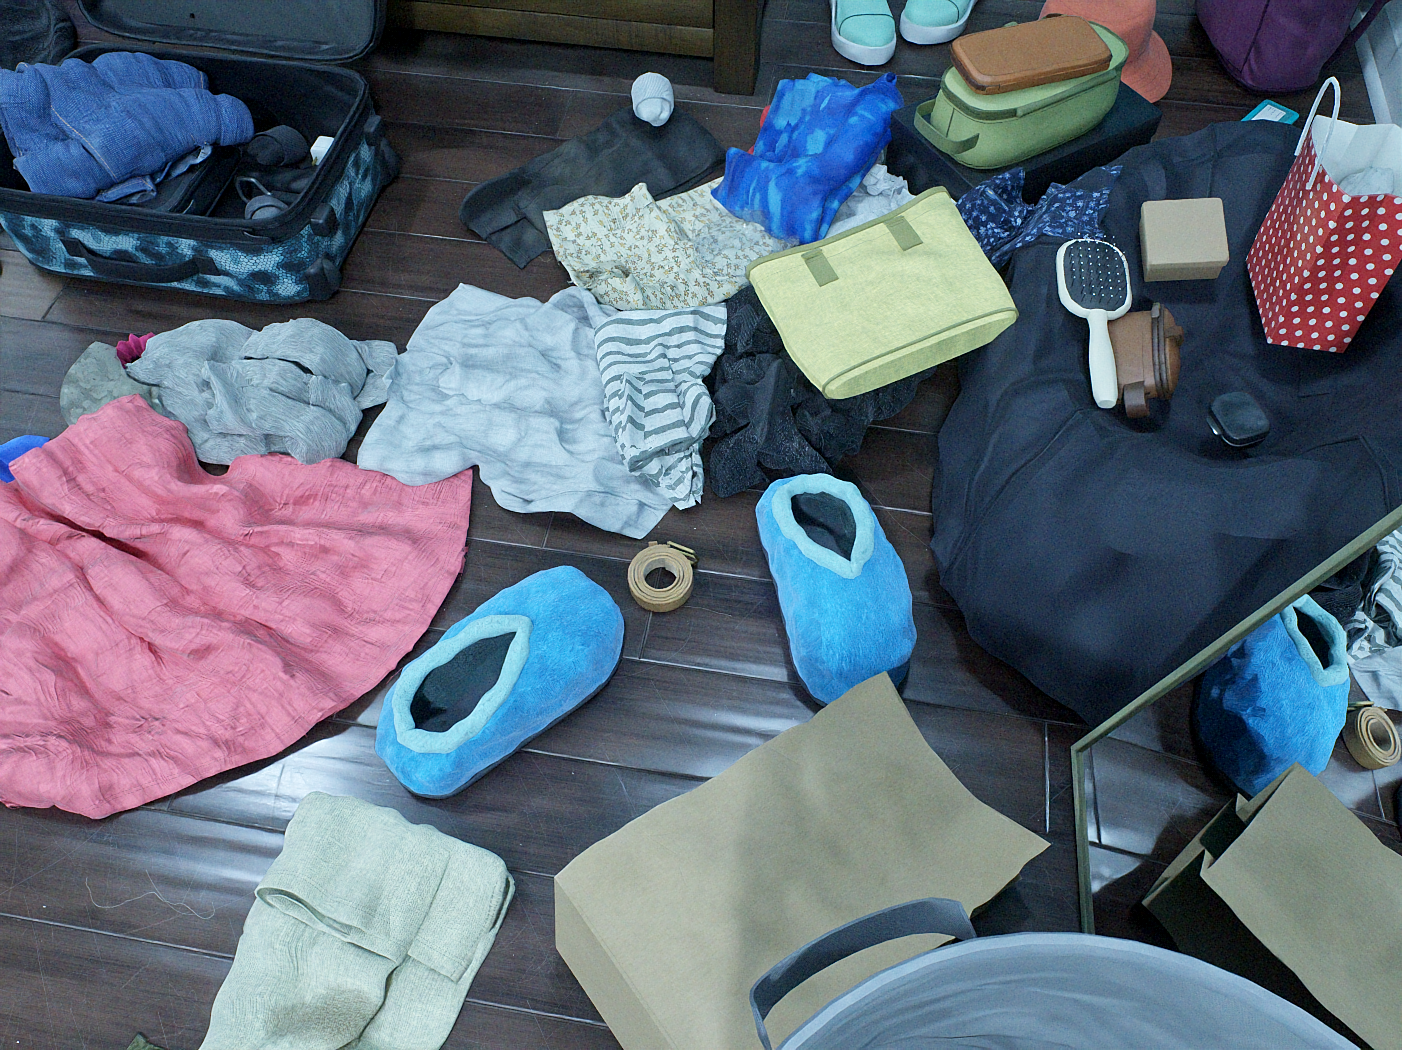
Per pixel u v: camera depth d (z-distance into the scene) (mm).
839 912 960
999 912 1103
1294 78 1793
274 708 1212
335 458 1395
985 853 1033
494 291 1589
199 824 1157
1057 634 1122
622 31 1782
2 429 1452
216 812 1164
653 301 1514
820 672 1183
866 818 1028
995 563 1152
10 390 1489
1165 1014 552
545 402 1437
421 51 1913
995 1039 687
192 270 1510
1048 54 1426
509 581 1319
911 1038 674
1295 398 1252
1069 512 1090
